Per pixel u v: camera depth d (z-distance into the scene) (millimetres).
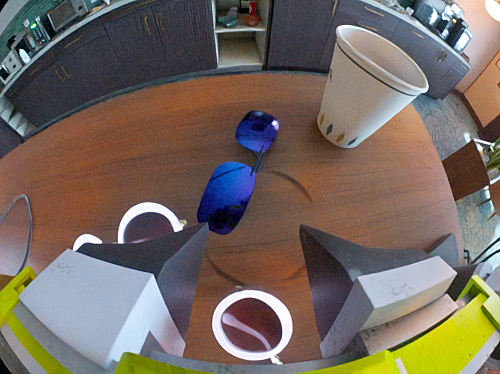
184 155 180
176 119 196
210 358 113
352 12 876
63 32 524
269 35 1157
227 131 192
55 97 986
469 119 1859
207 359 112
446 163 818
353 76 110
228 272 144
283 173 178
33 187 151
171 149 181
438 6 569
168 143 184
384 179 182
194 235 76
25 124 1118
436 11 649
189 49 1140
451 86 1372
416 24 767
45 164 167
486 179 491
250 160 181
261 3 1058
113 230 148
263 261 149
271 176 176
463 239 1035
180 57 1190
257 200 167
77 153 176
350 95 126
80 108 1342
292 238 157
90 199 156
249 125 179
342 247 63
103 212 153
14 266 98
